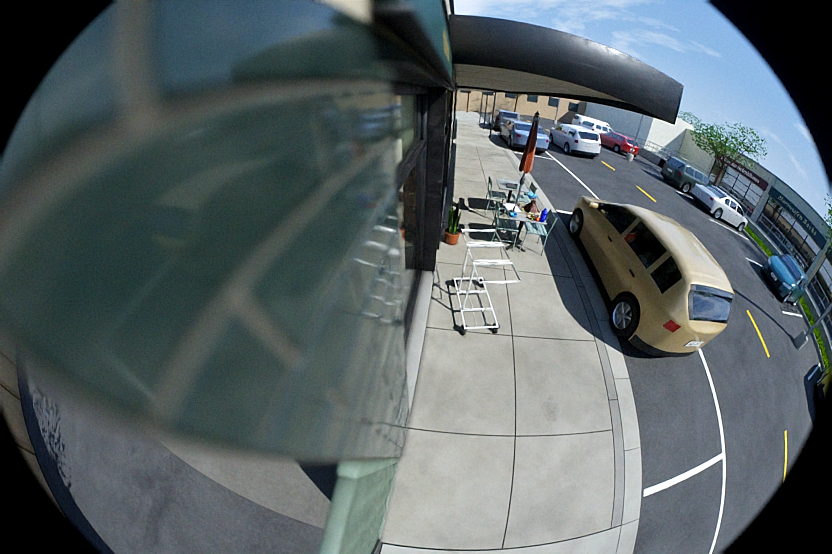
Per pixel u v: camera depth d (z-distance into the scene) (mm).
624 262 2677
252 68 63
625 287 2607
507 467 1740
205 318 82
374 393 423
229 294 96
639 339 2240
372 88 204
